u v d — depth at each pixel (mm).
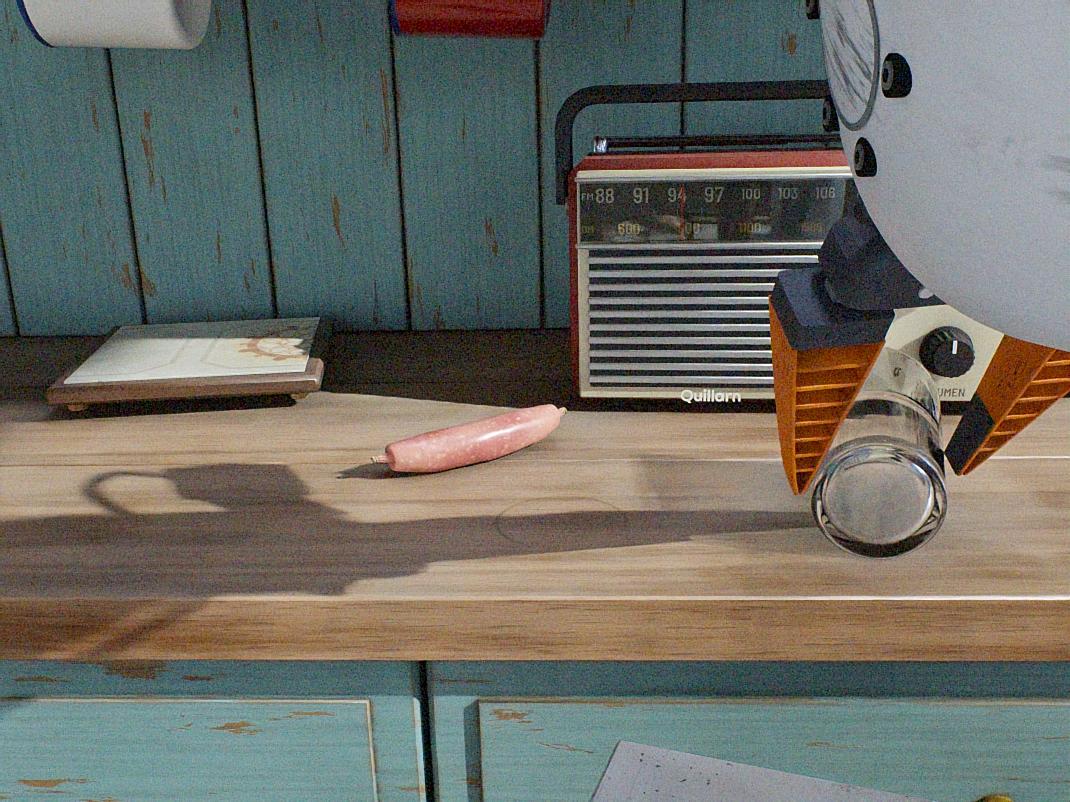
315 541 485
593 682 453
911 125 110
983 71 98
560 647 433
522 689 456
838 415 405
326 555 470
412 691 458
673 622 428
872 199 126
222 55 819
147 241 866
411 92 821
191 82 827
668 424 632
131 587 445
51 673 464
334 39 812
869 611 422
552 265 857
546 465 571
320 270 867
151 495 544
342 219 853
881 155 117
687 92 628
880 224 128
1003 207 105
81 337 893
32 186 857
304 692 461
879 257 338
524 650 435
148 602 436
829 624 425
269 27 812
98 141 844
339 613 433
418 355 805
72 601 437
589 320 639
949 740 451
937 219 113
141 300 883
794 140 661
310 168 842
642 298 628
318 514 515
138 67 825
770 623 426
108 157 847
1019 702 445
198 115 834
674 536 480
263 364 694
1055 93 94
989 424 431
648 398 659
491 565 456
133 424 660
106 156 847
